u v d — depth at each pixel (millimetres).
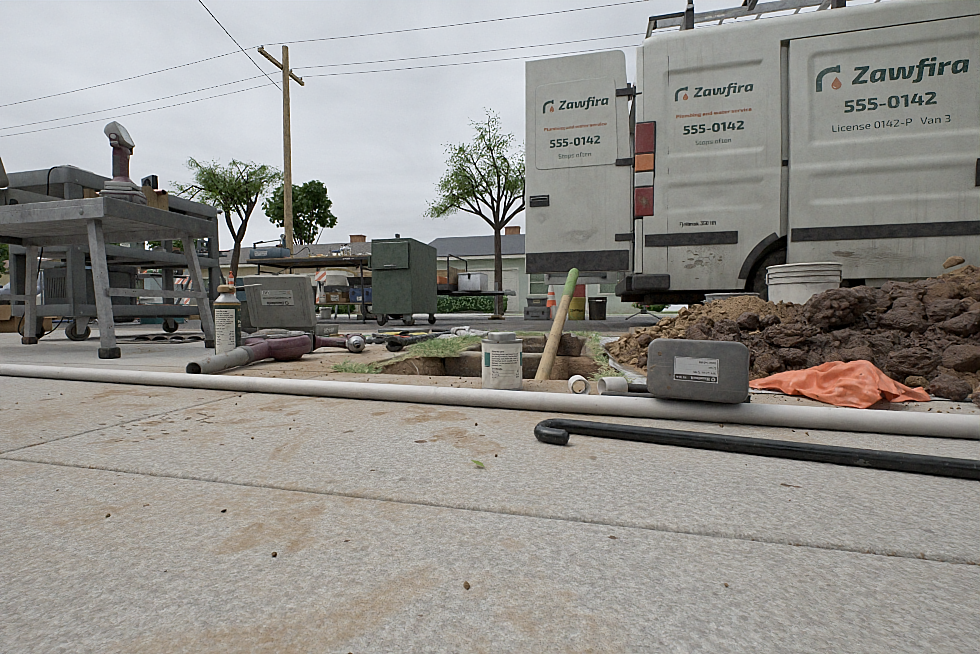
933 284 1007
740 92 3518
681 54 3624
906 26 3254
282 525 293
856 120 3321
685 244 3609
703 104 3581
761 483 361
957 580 231
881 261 3297
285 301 2417
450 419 577
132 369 1092
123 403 686
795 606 211
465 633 194
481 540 273
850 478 371
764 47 3477
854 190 3324
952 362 819
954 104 3177
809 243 3401
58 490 351
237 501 331
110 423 563
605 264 3831
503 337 780
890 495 337
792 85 3422
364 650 185
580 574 238
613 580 232
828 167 3355
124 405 672
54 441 486
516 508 318
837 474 380
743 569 242
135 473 398
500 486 357
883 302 1052
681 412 559
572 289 1639
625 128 3761
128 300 2481
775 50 3458
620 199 3790
